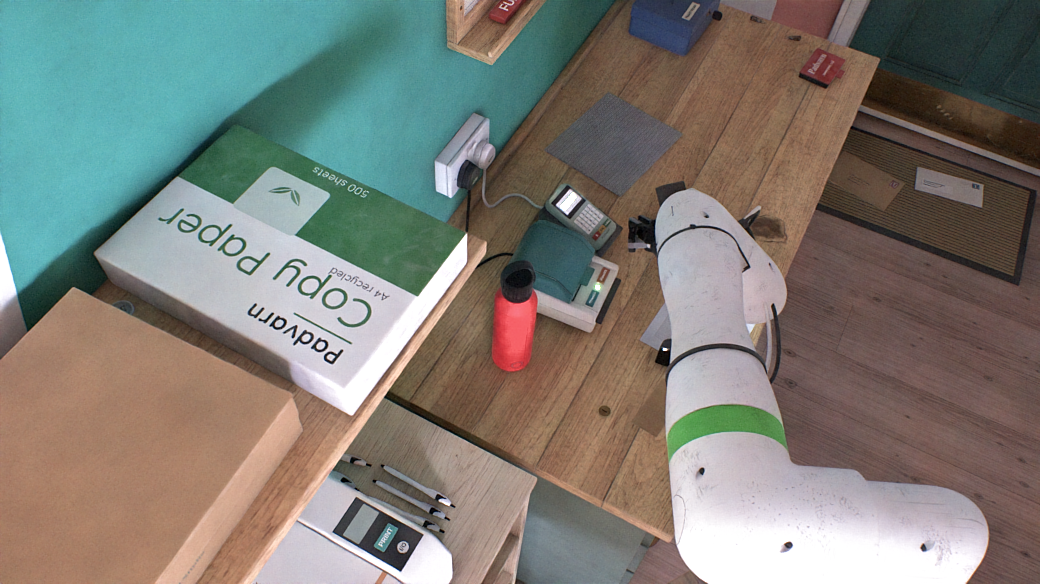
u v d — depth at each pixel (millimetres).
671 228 1081
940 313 2554
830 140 1903
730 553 774
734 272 1024
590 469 1427
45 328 737
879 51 2837
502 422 1469
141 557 629
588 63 2016
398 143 1341
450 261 840
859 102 1979
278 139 1033
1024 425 2349
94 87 743
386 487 1322
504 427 1464
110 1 719
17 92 675
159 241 825
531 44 1704
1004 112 2784
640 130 1888
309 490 744
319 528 1129
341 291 801
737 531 773
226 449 681
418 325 837
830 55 2046
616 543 1558
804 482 799
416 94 1325
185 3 798
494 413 1478
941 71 2800
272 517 727
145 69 788
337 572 1099
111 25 731
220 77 888
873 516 778
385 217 855
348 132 1182
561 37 1859
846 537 771
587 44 2021
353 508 1146
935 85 2831
